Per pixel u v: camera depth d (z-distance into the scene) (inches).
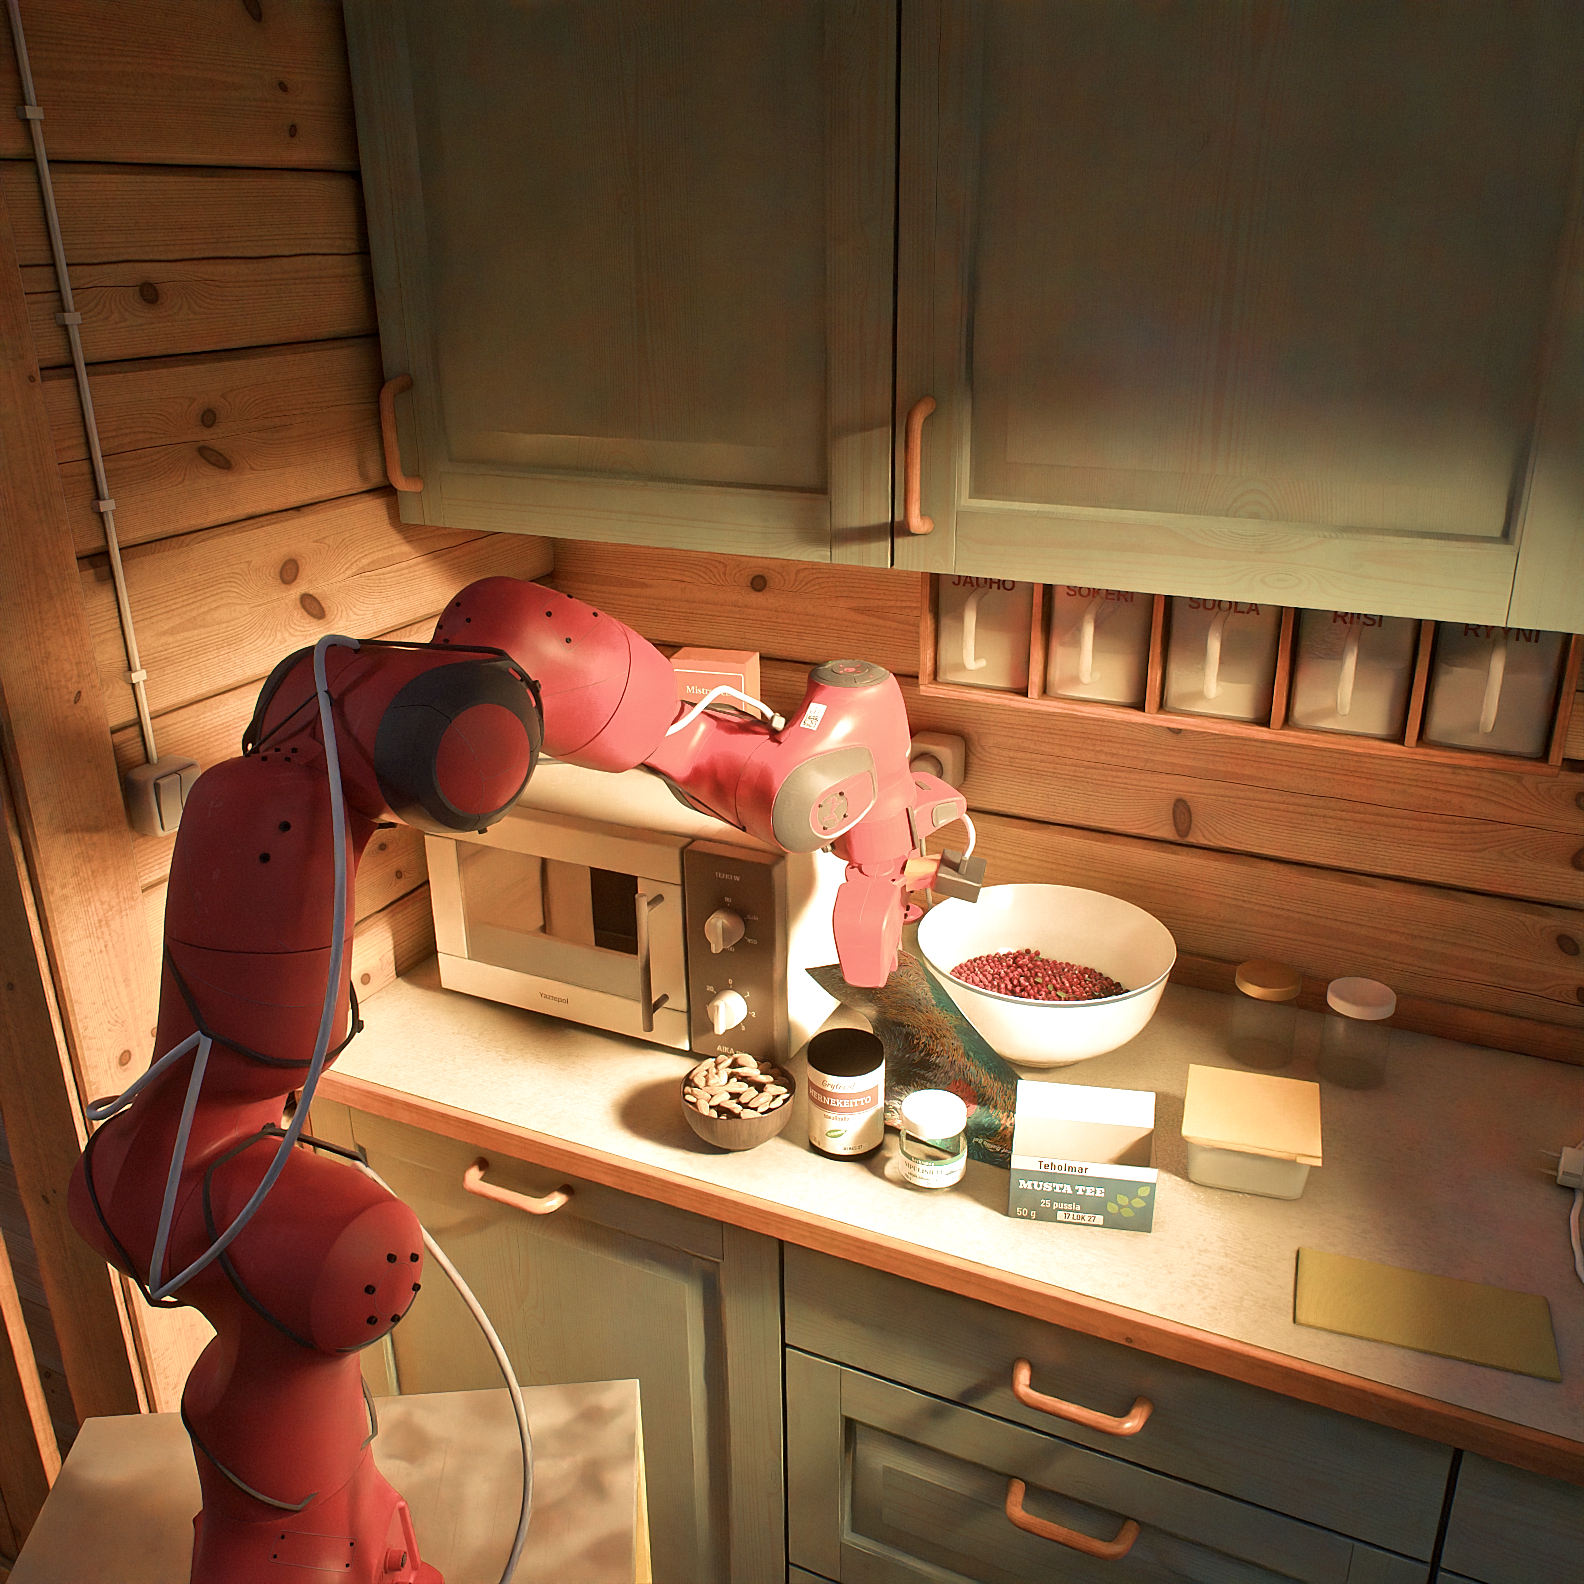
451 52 55.13
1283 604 48.54
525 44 53.70
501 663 35.34
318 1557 37.26
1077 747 67.03
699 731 48.75
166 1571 41.81
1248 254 45.45
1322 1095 59.55
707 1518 61.98
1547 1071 61.05
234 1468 36.16
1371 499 46.40
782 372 53.64
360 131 58.01
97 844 52.19
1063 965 66.44
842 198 50.42
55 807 50.38
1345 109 42.99
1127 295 47.43
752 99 50.67
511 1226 60.98
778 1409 57.55
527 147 55.09
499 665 35.30
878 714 47.88
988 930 67.18
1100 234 47.16
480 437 60.63
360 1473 38.44
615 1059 62.65
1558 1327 46.99
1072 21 45.40
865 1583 58.77
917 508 51.45
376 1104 60.83
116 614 52.28
